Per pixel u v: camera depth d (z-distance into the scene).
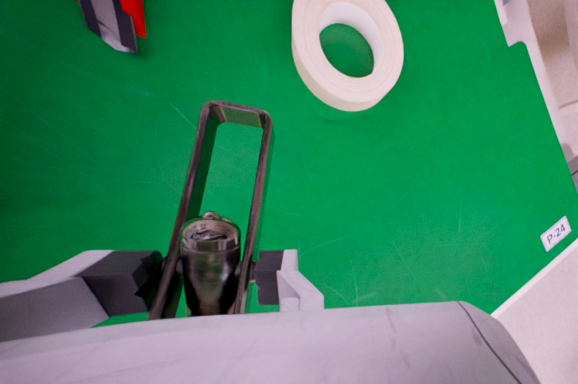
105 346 0.073
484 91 0.477
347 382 0.073
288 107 0.375
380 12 0.364
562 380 1.849
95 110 0.320
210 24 0.340
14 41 0.310
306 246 0.405
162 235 0.345
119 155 0.327
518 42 0.490
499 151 0.503
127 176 0.330
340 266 0.426
